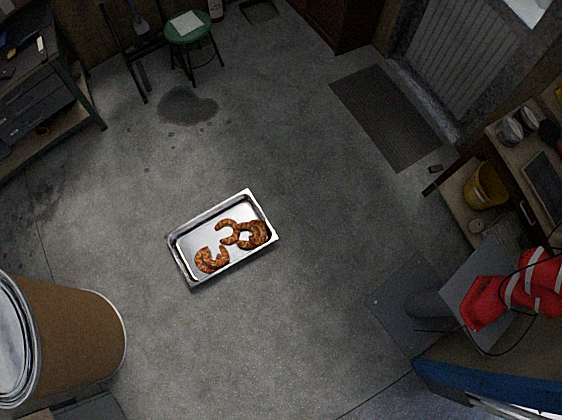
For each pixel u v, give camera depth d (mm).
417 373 1761
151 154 2117
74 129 1974
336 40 2250
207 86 2258
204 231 1991
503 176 1324
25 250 1929
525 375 841
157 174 2081
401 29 2037
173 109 2207
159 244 1966
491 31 1402
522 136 1175
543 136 1238
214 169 2093
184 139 2146
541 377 754
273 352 1817
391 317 1860
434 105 2219
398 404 1729
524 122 1184
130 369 1763
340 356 1813
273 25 2427
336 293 1909
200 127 2170
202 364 1789
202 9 2420
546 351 860
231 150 2128
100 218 2001
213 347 1817
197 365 1787
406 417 1704
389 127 2189
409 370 1786
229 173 2088
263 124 2180
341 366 1797
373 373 1785
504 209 1847
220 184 2068
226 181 2074
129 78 2284
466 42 1624
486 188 1867
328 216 2026
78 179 2068
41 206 2015
